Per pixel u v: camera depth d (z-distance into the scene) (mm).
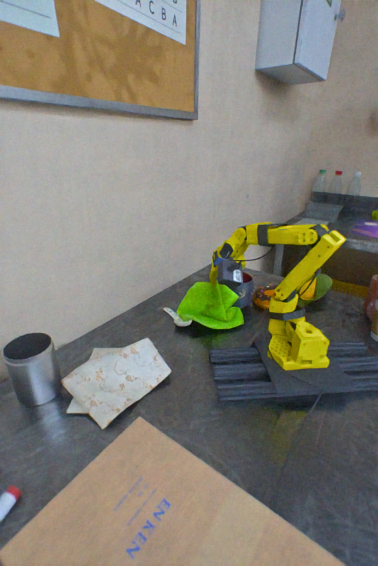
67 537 313
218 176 978
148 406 477
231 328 681
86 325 682
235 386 492
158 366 524
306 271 474
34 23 432
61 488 361
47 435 426
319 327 687
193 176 867
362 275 1732
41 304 573
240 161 1073
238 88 937
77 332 665
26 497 351
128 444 411
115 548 305
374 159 1510
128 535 315
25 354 504
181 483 364
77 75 502
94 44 512
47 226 542
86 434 428
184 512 335
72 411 459
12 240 497
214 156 928
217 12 765
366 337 652
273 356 538
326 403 485
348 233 1270
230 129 962
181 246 911
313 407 445
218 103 872
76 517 329
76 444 414
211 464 390
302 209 1811
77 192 574
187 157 821
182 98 726
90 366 501
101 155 596
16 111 452
